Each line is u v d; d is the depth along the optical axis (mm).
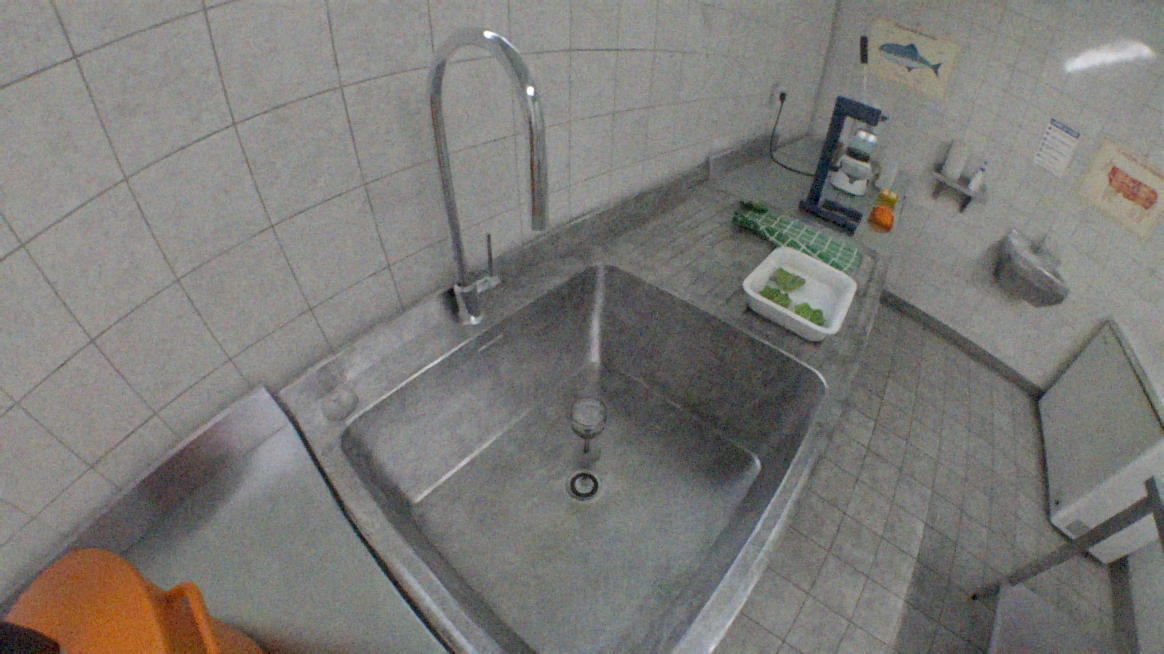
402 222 596
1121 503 786
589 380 1048
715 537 754
